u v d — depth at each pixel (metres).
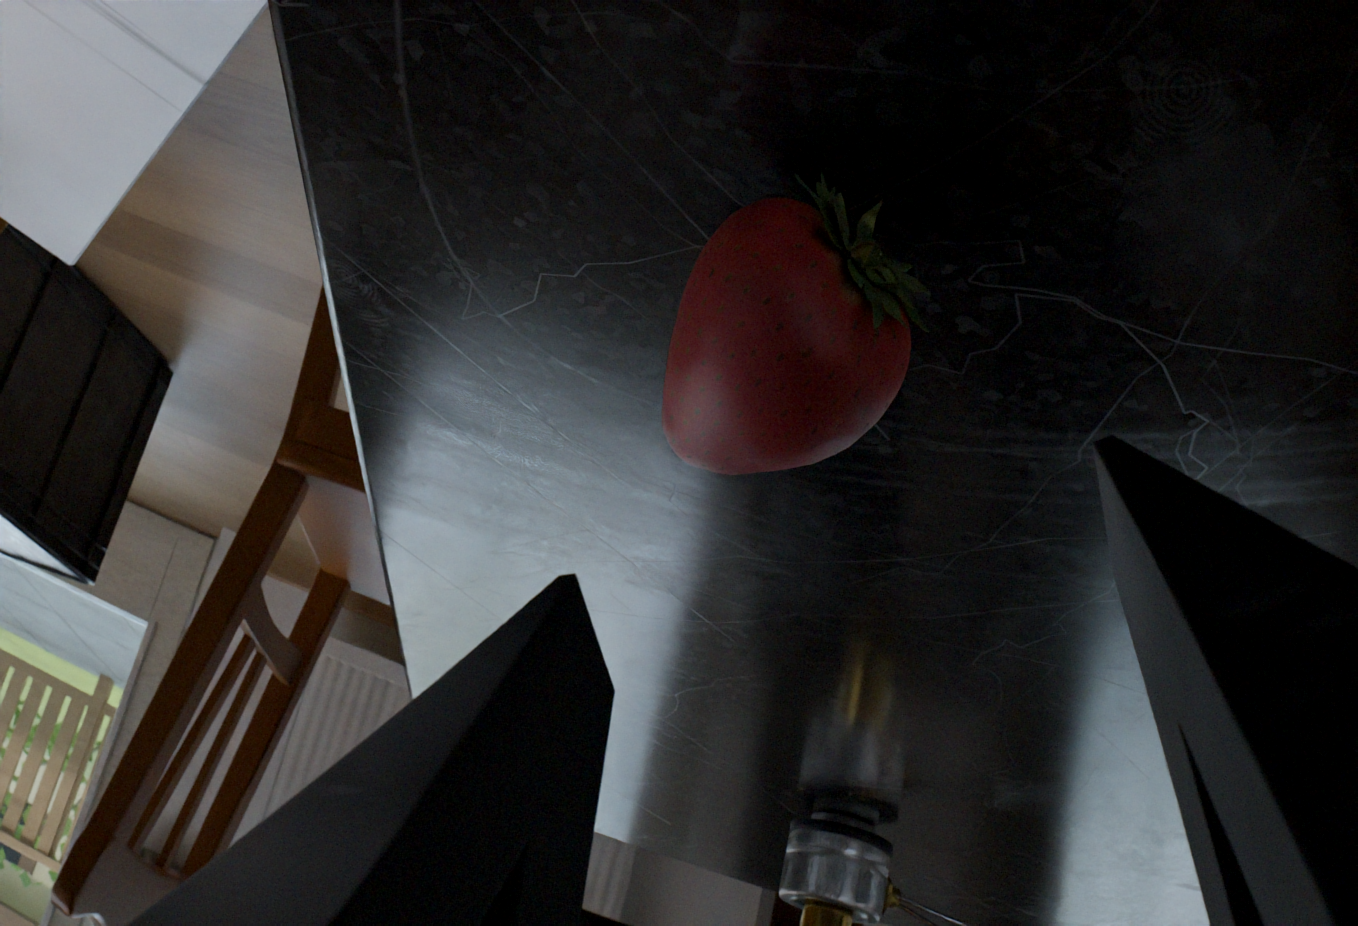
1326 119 0.102
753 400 0.123
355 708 3.135
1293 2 0.095
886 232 0.137
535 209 0.159
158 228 2.202
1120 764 0.235
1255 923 0.055
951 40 0.113
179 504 3.505
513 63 0.140
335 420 1.316
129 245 2.305
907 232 0.135
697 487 0.201
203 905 0.068
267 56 1.685
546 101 0.142
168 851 1.297
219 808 1.404
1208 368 0.133
